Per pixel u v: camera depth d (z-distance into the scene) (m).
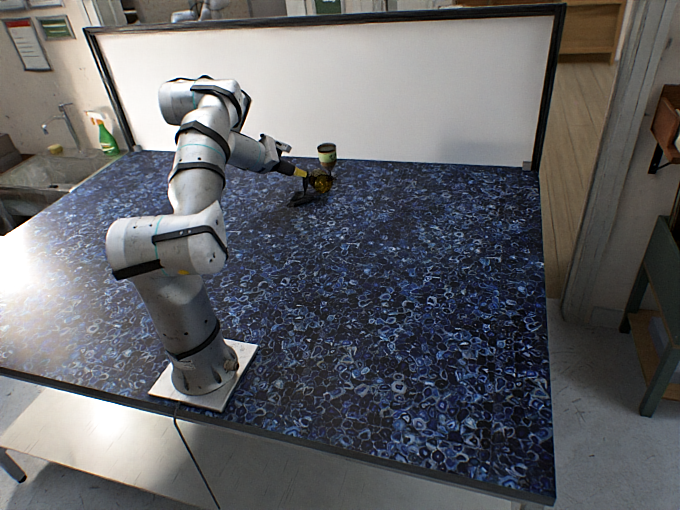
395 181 1.818
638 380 2.007
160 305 0.926
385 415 0.995
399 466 0.921
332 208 1.701
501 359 1.083
